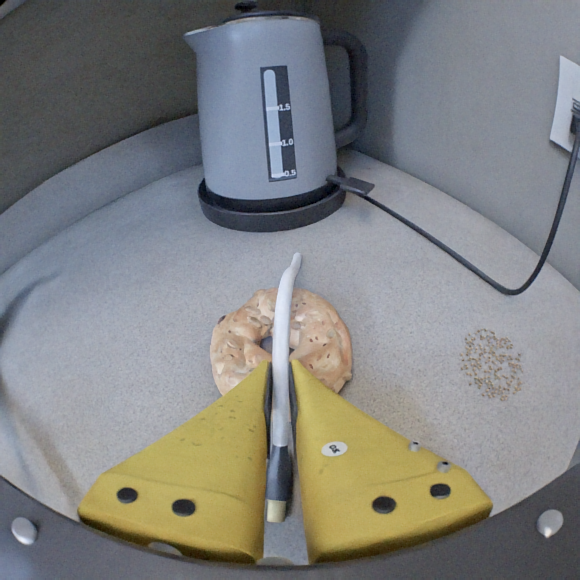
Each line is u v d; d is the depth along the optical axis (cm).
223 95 20.1
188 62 30.9
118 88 27.3
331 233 28.0
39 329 20.8
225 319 18.5
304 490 5.5
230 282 23.9
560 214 13.8
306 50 18.1
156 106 33.2
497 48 15.8
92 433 14.7
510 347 18.2
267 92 19.6
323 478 5.0
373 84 34.1
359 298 22.3
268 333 19.3
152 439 15.0
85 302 23.0
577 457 24.5
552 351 17.3
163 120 35.5
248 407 8.2
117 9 16.7
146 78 28.9
